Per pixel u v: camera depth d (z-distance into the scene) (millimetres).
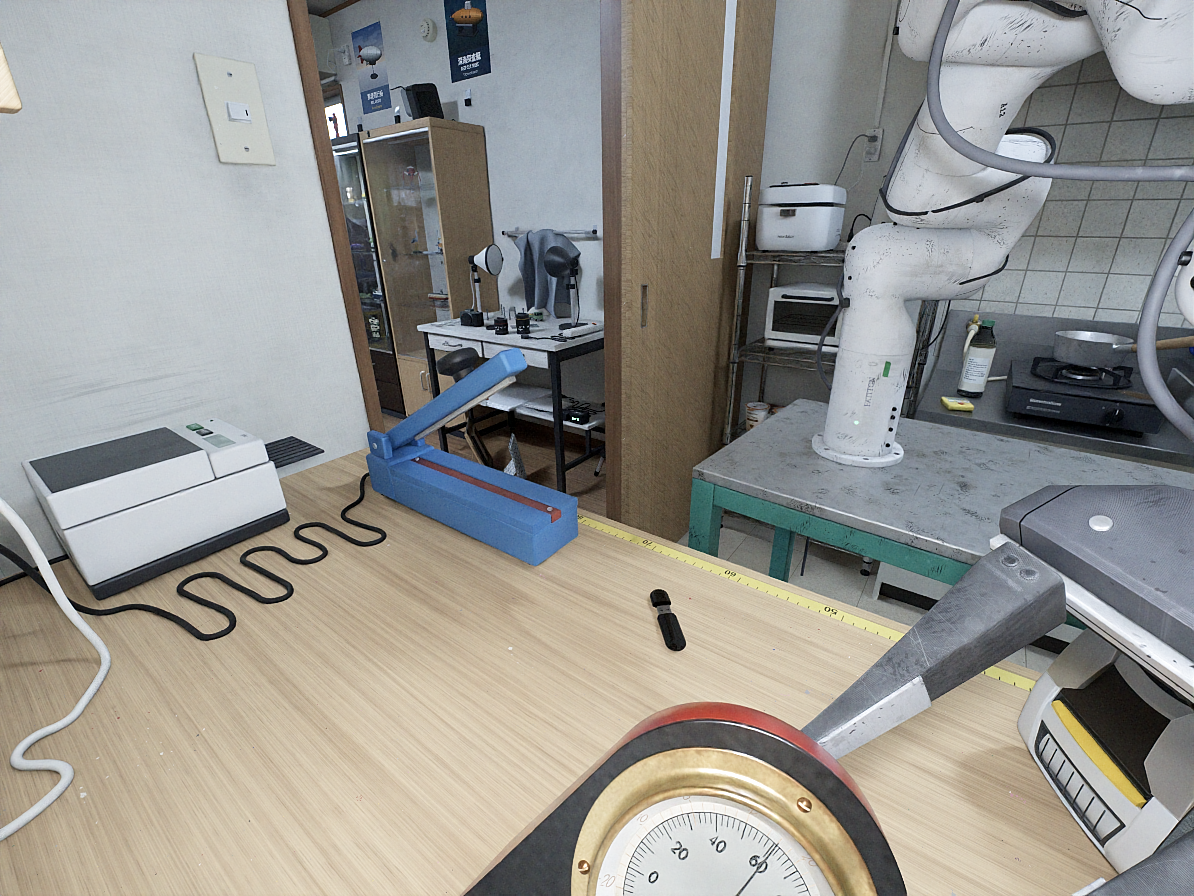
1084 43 379
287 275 753
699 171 1539
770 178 1942
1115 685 281
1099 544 156
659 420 1687
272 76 681
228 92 642
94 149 561
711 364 1923
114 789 329
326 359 828
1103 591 157
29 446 573
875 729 174
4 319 535
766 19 1671
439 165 2488
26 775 336
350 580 531
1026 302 1621
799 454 762
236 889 278
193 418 698
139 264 616
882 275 631
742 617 474
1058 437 1255
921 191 548
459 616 480
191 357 680
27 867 285
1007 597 166
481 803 322
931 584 1571
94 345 599
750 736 154
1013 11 370
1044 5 317
